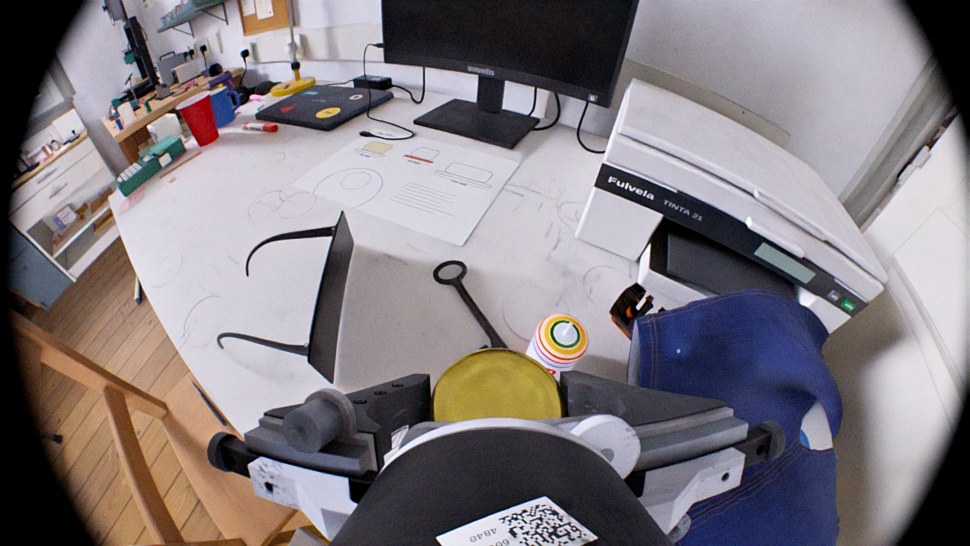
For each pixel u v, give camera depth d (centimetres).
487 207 38.2
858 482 20.9
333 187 38.6
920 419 14.8
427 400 13.9
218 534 46.0
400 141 48.4
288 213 34.6
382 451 7.6
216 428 37.1
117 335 75.1
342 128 51.5
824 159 36.9
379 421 10.3
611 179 28.1
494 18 39.3
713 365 22.0
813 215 20.6
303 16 63.4
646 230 30.2
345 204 36.4
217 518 26.7
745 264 28.5
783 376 20.8
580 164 48.6
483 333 26.7
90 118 82.5
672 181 25.2
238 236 31.1
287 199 36.4
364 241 32.5
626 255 33.6
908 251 24.5
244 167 41.7
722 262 28.1
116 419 20.3
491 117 55.2
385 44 49.2
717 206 24.4
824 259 20.5
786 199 21.2
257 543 26.5
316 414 6.1
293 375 21.7
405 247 32.5
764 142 34.3
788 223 21.1
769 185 22.4
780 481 16.3
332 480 5.6
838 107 29.3
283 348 19.3
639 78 47.2
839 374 36.4
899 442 16.8
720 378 22.4
